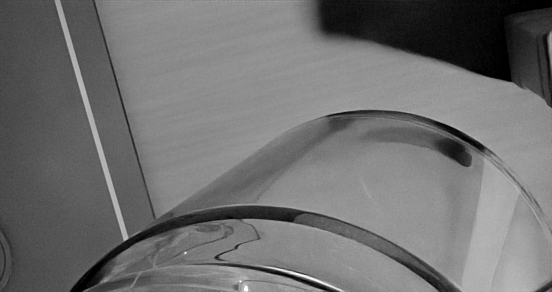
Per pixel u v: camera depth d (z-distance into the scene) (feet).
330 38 0.872
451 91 0.882
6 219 0.894
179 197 0.900
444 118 0.887
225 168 0.895
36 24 0.859
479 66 0.877
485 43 0.873
